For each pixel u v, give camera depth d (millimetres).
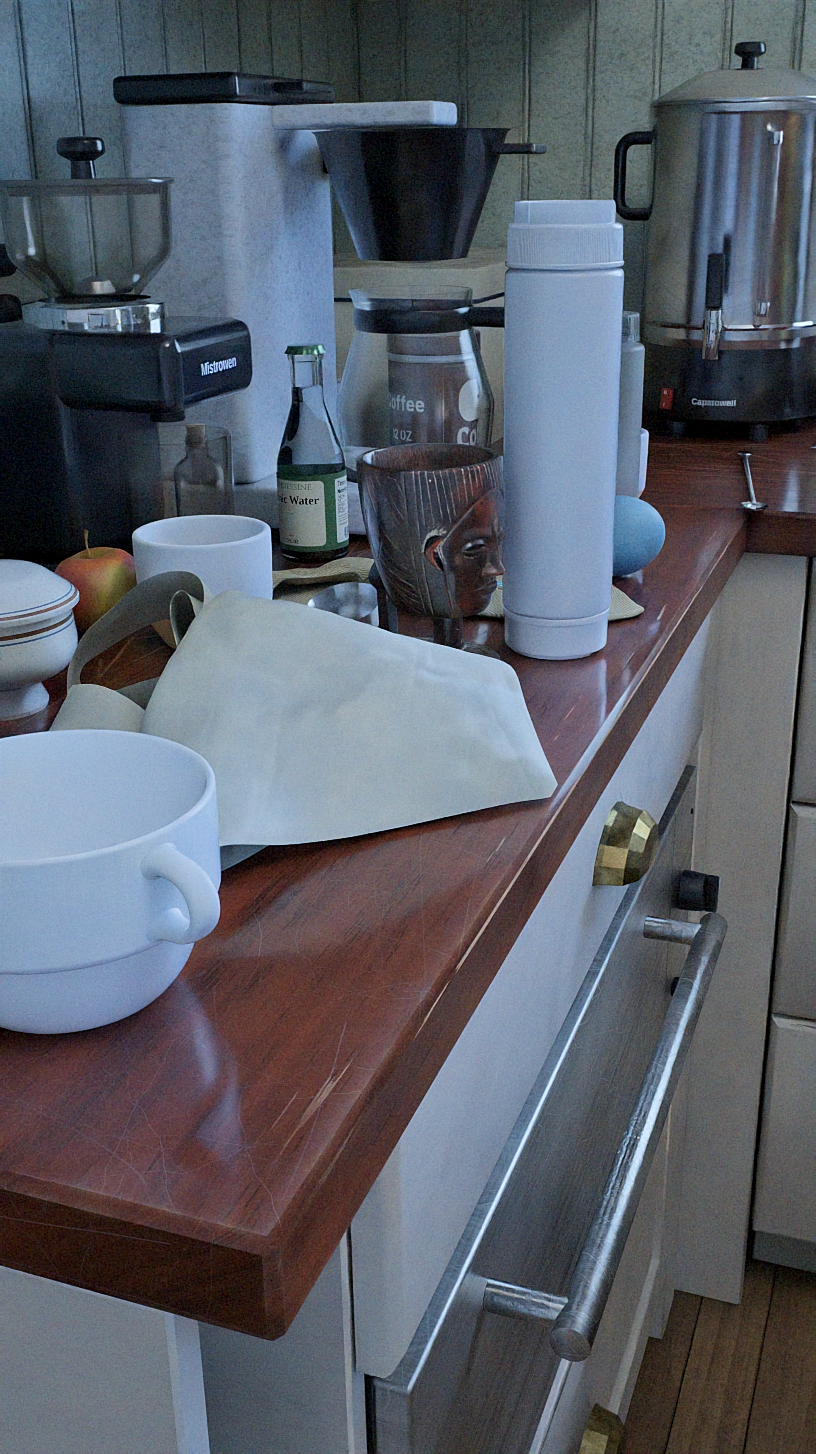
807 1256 1661
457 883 625
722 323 1496
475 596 850
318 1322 619
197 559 882
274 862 647
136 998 513
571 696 842
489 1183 772
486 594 853
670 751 1131
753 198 1487
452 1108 649
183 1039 517
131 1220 434
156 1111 478
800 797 1380
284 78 1170
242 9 1560
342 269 1529
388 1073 501
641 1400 1500
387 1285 603
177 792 560
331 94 1252
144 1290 442
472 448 876
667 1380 1524
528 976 760
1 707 817
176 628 782
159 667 902
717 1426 1468
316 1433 644
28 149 1240
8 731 803
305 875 635
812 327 1566
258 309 1177
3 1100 485
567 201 854
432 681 696
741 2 1685
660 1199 1435
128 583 943
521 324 832
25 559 1057
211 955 572
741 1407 1490
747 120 1461
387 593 891
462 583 839
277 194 1186
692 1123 1556
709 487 1371
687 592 1040
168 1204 435
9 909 472
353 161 1112
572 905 845
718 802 1413
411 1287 620
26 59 1221
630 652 915
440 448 886
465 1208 691
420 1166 611
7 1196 449
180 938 484
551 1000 821
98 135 1333
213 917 481
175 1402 463
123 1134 467
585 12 1747
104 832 581
